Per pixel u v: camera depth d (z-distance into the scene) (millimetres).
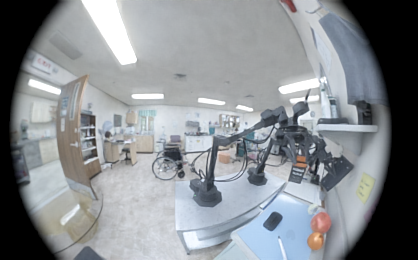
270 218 133
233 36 563
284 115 204
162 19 304
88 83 607
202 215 321
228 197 461
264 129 3976
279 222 94
